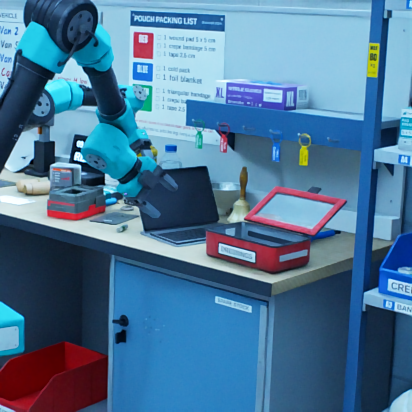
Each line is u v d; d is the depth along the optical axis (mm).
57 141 3504
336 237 2650
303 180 2835
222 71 2969
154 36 3129
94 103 2716
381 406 2744
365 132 2225
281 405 2344
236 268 2303
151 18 3127
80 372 3145
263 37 2858
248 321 2309
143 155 2816
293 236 2381
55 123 3498
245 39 2901
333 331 2475
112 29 3251
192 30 3023
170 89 3115
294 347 2346
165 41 3101
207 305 2386
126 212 2863
